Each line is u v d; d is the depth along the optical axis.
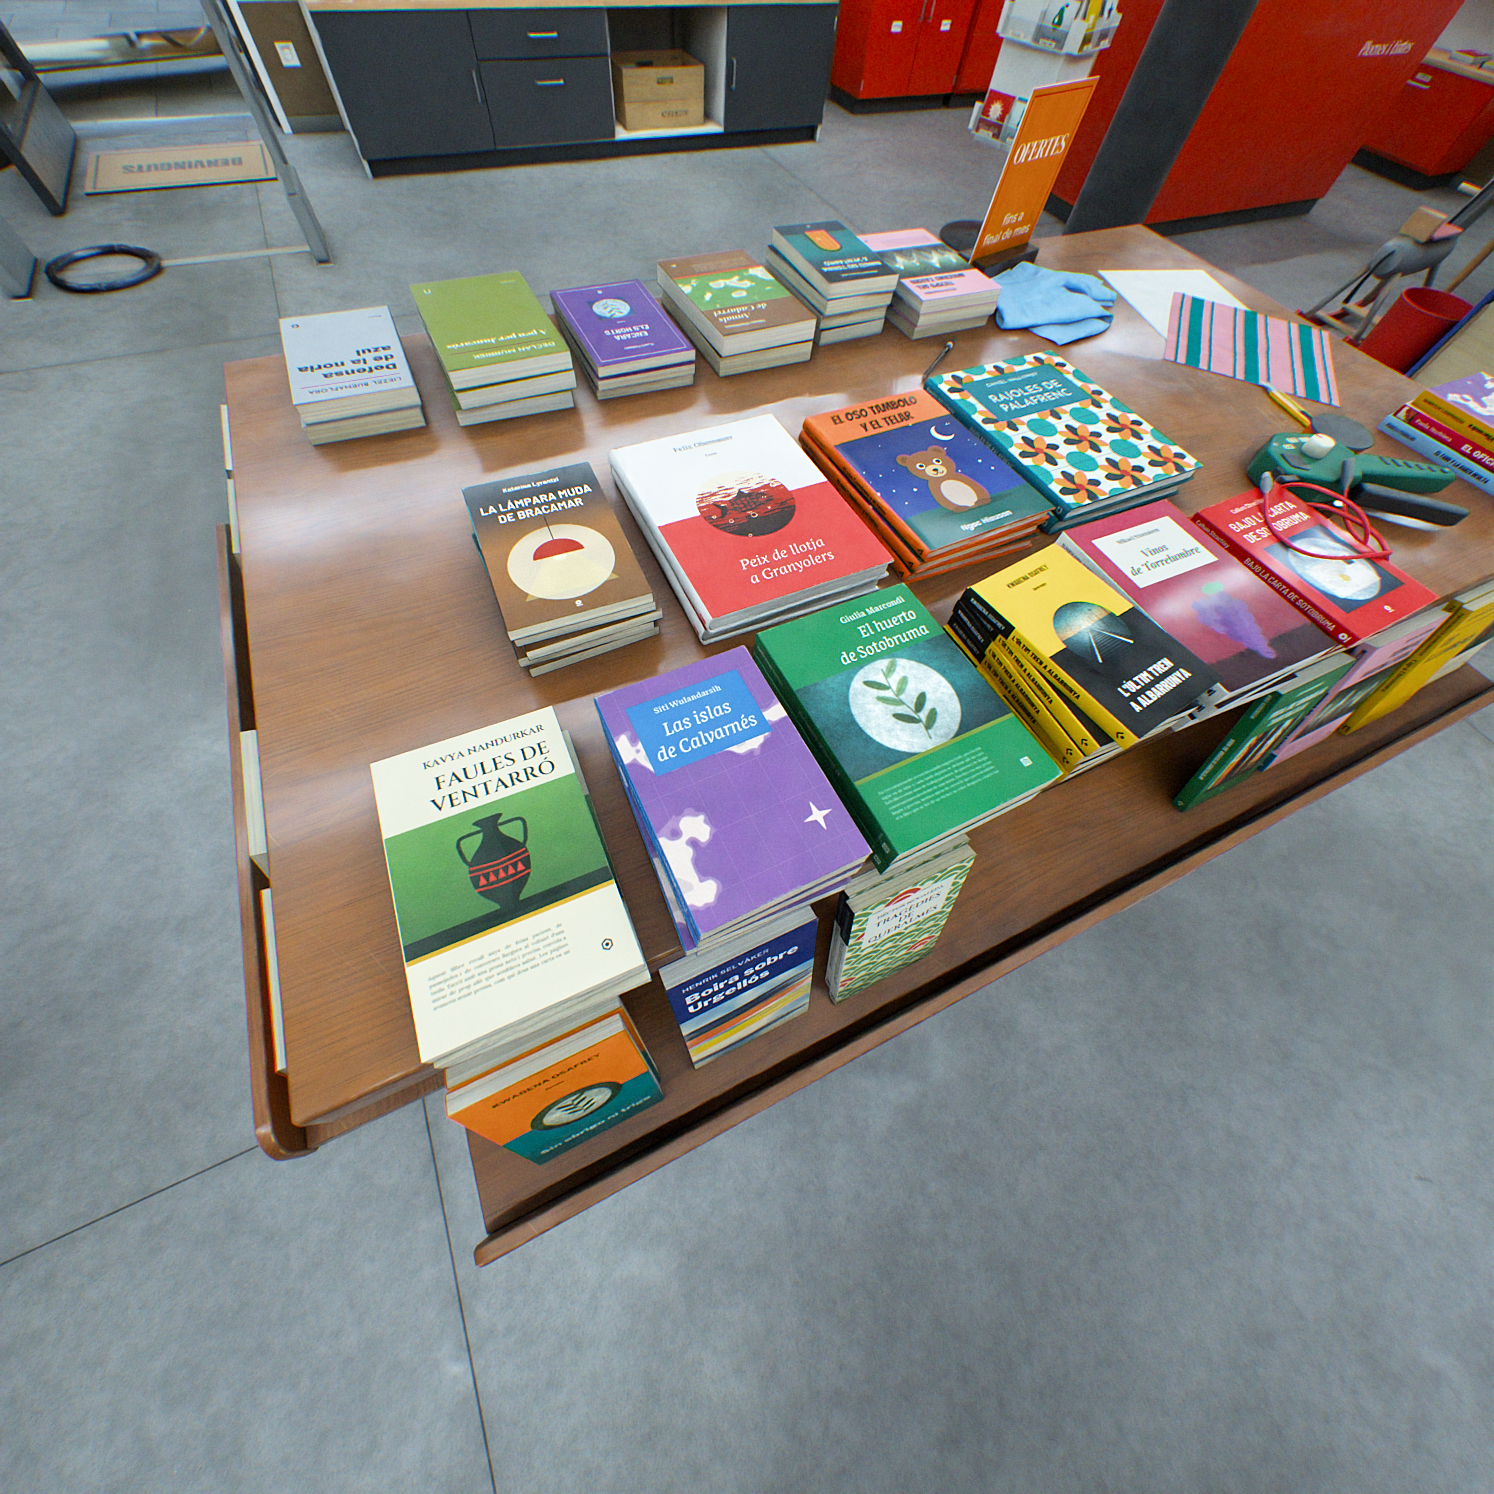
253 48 3.089
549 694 0.511
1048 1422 0.927
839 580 0.553
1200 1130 1.141
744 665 0.448
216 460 1.940
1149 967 1.292
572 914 0.374
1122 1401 0.944
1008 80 2.630
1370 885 1.421
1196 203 3.251
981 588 0.495
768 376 0.784
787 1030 0.602
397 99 2.918
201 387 2.132
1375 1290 1.034
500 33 2.887
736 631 0.556
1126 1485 0.898
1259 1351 0.984
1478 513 0.724
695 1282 0.986
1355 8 2.744
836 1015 0.612
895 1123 1.117
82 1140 1.032
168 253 2.602
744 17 3.200
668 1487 0.870
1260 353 0.893
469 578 0.573
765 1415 0.913
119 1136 1.038
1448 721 0.798
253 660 0.510
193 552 1.733
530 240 2.872
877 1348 0.959
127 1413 0.875
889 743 0.450
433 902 0.374
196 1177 1.016
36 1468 0.843
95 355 2.191
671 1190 1.046
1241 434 0.781
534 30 2.925
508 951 0.361
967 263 0.878
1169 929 1.337
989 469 0.636
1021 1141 1.114
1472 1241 1.078
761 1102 0.529
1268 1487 0.906
